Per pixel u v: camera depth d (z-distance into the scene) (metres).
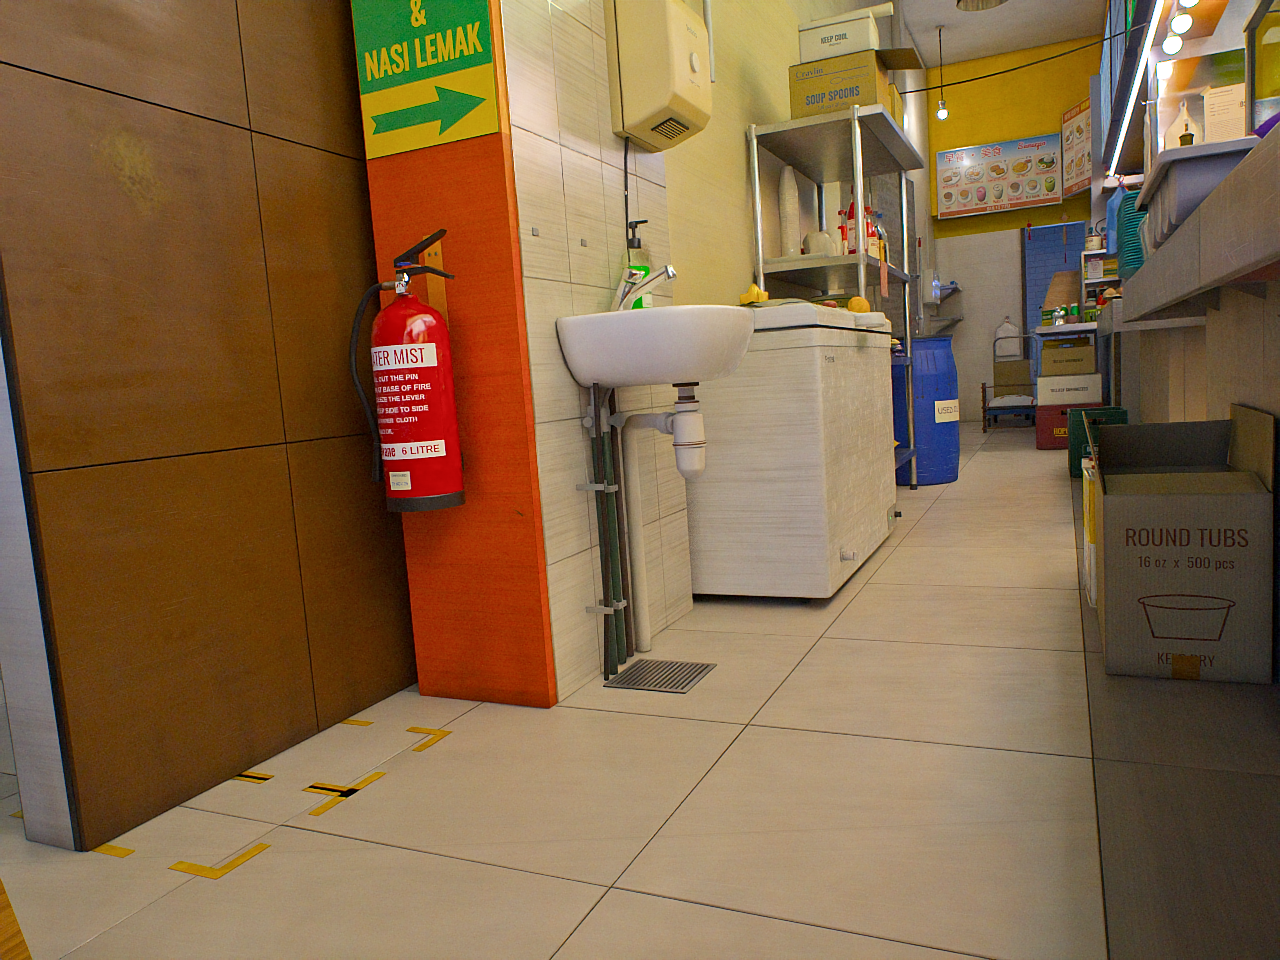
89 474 1.451
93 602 1.454
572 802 1.497
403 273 1.816
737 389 2.585
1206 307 2.605
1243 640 1.794
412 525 2.030
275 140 1.809
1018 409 8.553
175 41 1.607
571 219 2.054
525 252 1.874
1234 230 0.960
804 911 1.149
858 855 1.272
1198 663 1.831
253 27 1.764
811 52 3.719
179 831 1.491
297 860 1.369
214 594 1.661
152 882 1.335
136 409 1.527
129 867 1.384
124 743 1.497
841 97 3.689
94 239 1.466
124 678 1.499
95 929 1.222
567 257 2.034
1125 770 1.471
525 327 1.878
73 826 1.442
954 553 3.203
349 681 1.969
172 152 1.598
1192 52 4.581
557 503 1.975
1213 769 1.454
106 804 1.468
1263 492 1.751
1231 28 4.503
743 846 1.318
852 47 3.660
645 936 1.121
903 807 1.401
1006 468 5.506
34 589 1.403
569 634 2.013
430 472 1.801
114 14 1.504
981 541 3.378
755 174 3.811
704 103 2.346
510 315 1.856
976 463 5.878
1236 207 0.946
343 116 1.982
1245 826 1.276
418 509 1.802
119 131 1.508
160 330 1.570
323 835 1.443
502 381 1.884
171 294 1.591
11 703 1.467
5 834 1.526
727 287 3.603
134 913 1.258
